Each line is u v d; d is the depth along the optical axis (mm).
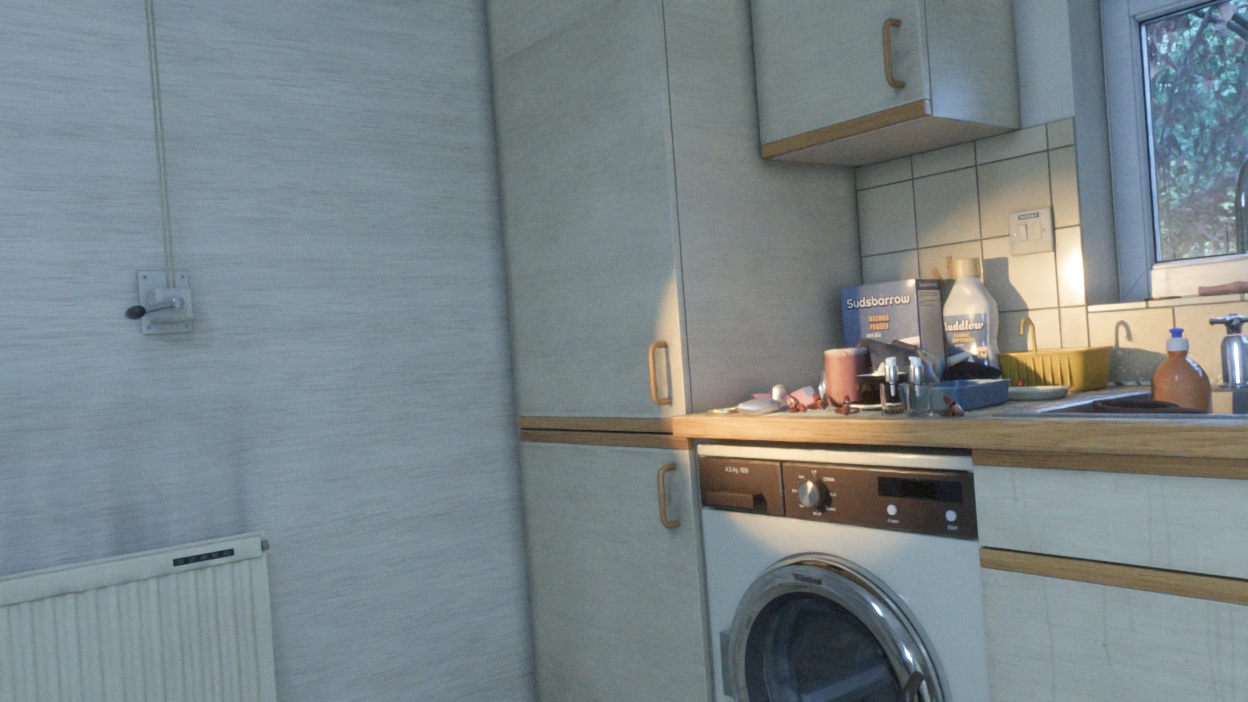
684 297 1912
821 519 1669
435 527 2238
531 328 2300
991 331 1924
